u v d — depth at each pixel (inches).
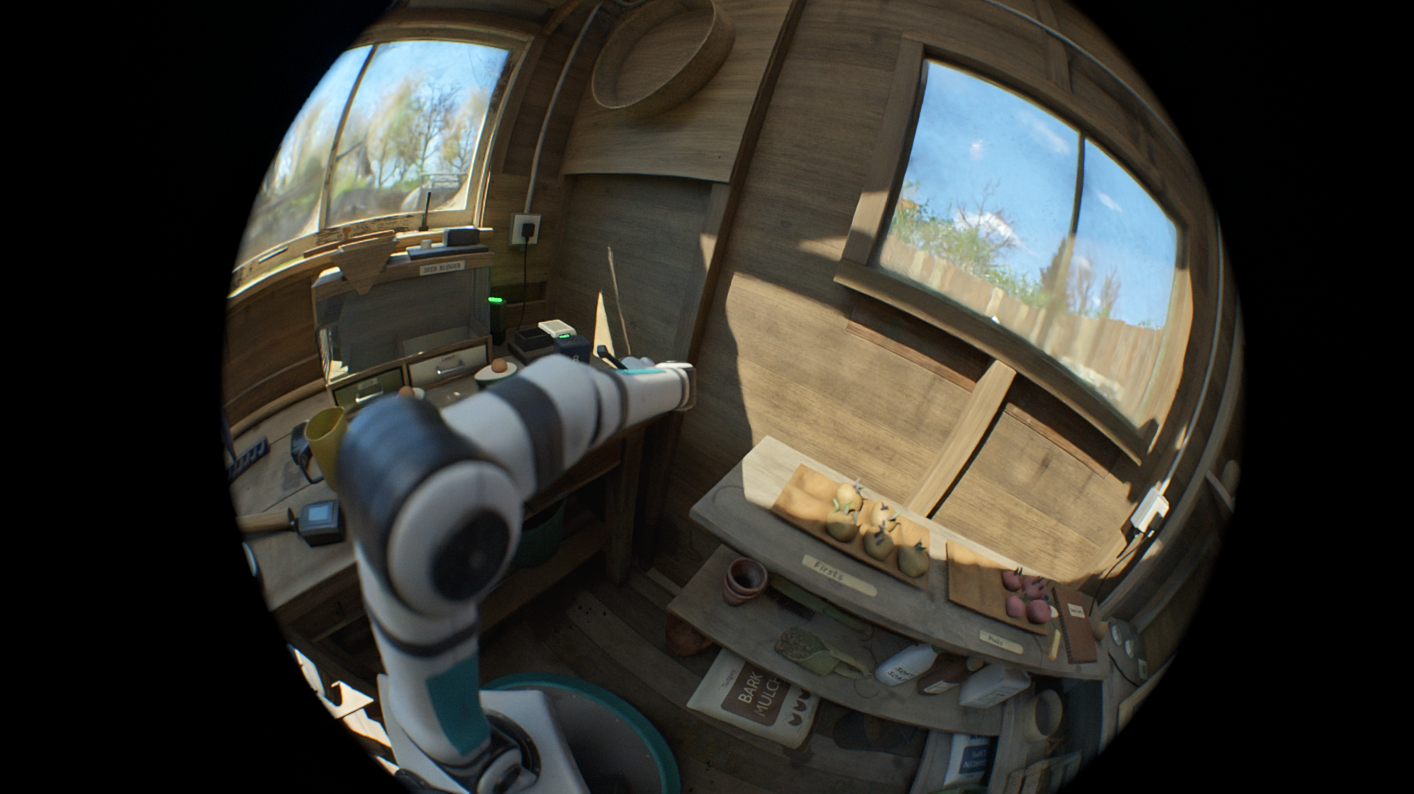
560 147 27.85
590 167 26.63
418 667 2.49
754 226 23.11
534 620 30.74
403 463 3.12
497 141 19.82
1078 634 8.45
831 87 16.33
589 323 35.58
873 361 21.74
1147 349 23.57
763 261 23.65
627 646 32.83
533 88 19.62
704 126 20.00
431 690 2.50
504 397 6.29
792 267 22.71
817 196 20.13
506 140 20.62
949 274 111.67
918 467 21.88
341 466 2.55
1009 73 7.77
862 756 20.76
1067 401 13.36
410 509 2.85
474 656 4.42
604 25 19.09
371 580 2.37
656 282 29.13
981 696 13.87
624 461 28.82
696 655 34.46
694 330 26.50
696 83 18.01
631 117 22.31
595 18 17.37
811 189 20.15
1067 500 15.20
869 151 17.18
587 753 13.24
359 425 3.08
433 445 3.78
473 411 5.55
